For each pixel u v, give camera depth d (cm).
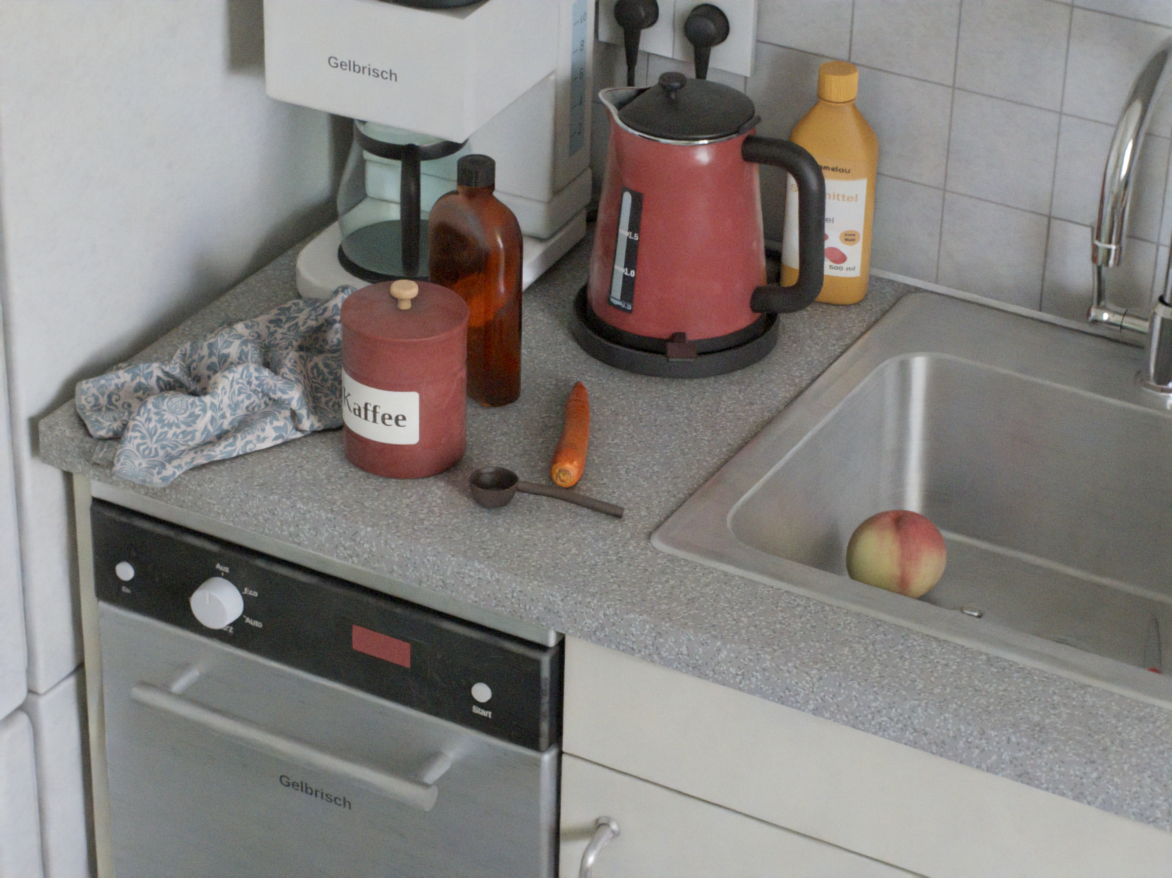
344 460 274.0
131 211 285.5
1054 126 289.2
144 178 285.9
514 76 285.6
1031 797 249.4
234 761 289.1
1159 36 280.5
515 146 297.5
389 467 271.0
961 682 248.3
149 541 281.6
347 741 281.1
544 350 291.0
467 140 291.0
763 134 304.4
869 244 297.9
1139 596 290.5
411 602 271.4
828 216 295.1
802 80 299.8
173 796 295.0
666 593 257.9
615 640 257.5
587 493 270.4
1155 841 245.6
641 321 286.3
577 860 275.7
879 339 293.7
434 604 269.4
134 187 284.9
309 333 287.5
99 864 306.0
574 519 266.9
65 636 294.7
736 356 287.5
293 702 282.2
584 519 267.0
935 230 299.9
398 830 282.8
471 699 271.2
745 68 301.0
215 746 289.4
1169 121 283.6
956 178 296.4
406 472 271.2
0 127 266.2
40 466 283.9
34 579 288.1
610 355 288.1
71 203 277.3
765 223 308.6
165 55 283.6
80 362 284.9
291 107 303.9
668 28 303.1
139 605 285.7
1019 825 251.2
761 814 263.4
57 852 303.4
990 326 296.3
